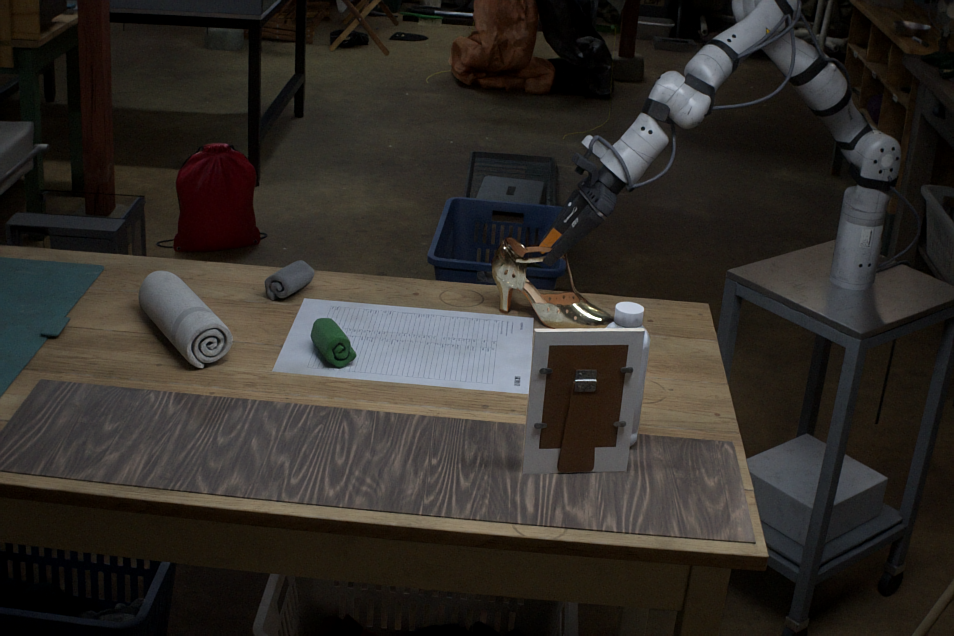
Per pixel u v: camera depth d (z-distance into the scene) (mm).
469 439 1964
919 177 4627
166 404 2001
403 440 1949
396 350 2226
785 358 4204
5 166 4173
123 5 5089
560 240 2286
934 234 4521
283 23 7748
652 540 1750
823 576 2776
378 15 8571
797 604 2777
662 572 1806
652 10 8607
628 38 7385
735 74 7752
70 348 2157
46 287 2364
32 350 2132
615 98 7031
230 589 2927
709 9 8922
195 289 2406
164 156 5690
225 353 2130
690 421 2060
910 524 2953
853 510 2865
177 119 6210
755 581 3074
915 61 4466
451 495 1820
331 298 2405
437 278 4101
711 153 6221
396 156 5865
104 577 2769
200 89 6720
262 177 5502
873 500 2909
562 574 1819
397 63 7441
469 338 2286
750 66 7980
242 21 5104
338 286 2457
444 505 1795
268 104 6523
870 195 2604
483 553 1814
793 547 2822
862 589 3061
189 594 2899
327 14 8336
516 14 6741
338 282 2474
